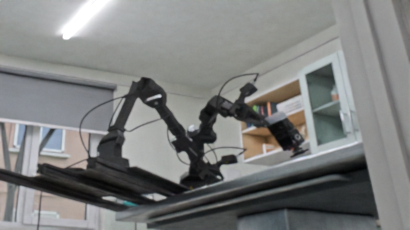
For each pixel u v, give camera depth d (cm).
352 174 122.0
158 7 391.1
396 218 81.4
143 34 430.1
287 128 173.7
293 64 440.3
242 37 432.5
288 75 442.3
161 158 478.4
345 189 126.5
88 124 464.7
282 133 174.8
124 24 415.3
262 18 403.9
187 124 506.0
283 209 149.6
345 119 336.0
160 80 516.6
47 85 467.9
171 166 478.5
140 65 485.2
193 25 415.3
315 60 419.5
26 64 471.1
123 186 177.0
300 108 385.3
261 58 468.3
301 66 431.5
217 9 392.6
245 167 460.7
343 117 337.8
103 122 471.2
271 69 460.5
